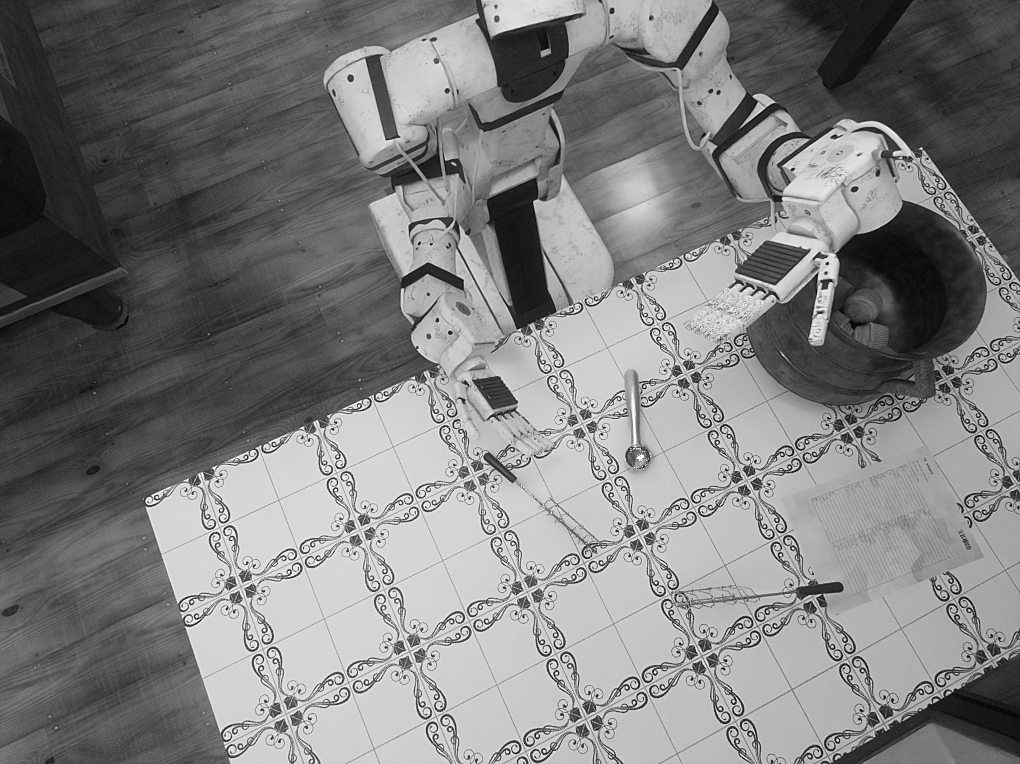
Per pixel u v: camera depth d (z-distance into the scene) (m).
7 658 1.756
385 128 0.879
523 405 1.183
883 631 1.089
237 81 2.240
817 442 1.171
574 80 2.256
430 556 1.112
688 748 1.040
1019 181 2.172
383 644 1.075
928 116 2.234
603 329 1.222
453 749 1.036
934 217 0.997
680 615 1.092
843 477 1.155
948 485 1.153
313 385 1.963
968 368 1.210
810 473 1.156
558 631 1.083
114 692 1.738
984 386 1.202
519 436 0.976
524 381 1.194
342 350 1.993
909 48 2.307
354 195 2.131
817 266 0.744
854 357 1.001
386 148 0.890
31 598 1.797
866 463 1.162
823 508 1.140
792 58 2.290
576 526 1.098
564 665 1.070
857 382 1.039
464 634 1.080
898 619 1.094
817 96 2.250
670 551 1.119
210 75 2.245
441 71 0.855
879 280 1.204
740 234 1.277
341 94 0.888
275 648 1.072
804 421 1.181
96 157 2.157
